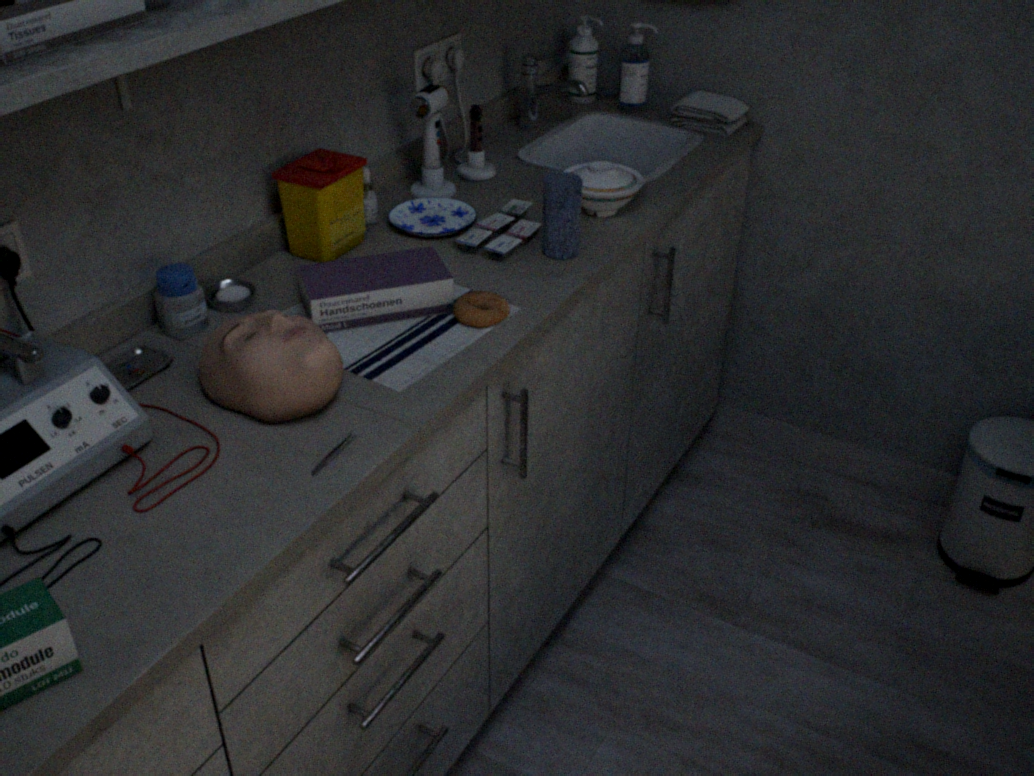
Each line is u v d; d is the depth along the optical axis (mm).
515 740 2057
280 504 1269
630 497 2377
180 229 1658
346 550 1348
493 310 1629
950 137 2239
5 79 1123
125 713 1056
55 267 1468
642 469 2397
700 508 2657
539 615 2066
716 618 2337
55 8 1202
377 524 1400
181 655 1092
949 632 2303
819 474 2777
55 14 1204
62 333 1490
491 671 1923
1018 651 2256
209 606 1125
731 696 2152
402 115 2099
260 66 1710
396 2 1977
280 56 1745
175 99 1573
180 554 1193
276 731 1322
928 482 2653
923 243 2380
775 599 2388
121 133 1503
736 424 2872
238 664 1207
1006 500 2298
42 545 1203
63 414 1257
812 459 2799
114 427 1306
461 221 1944
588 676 2195
